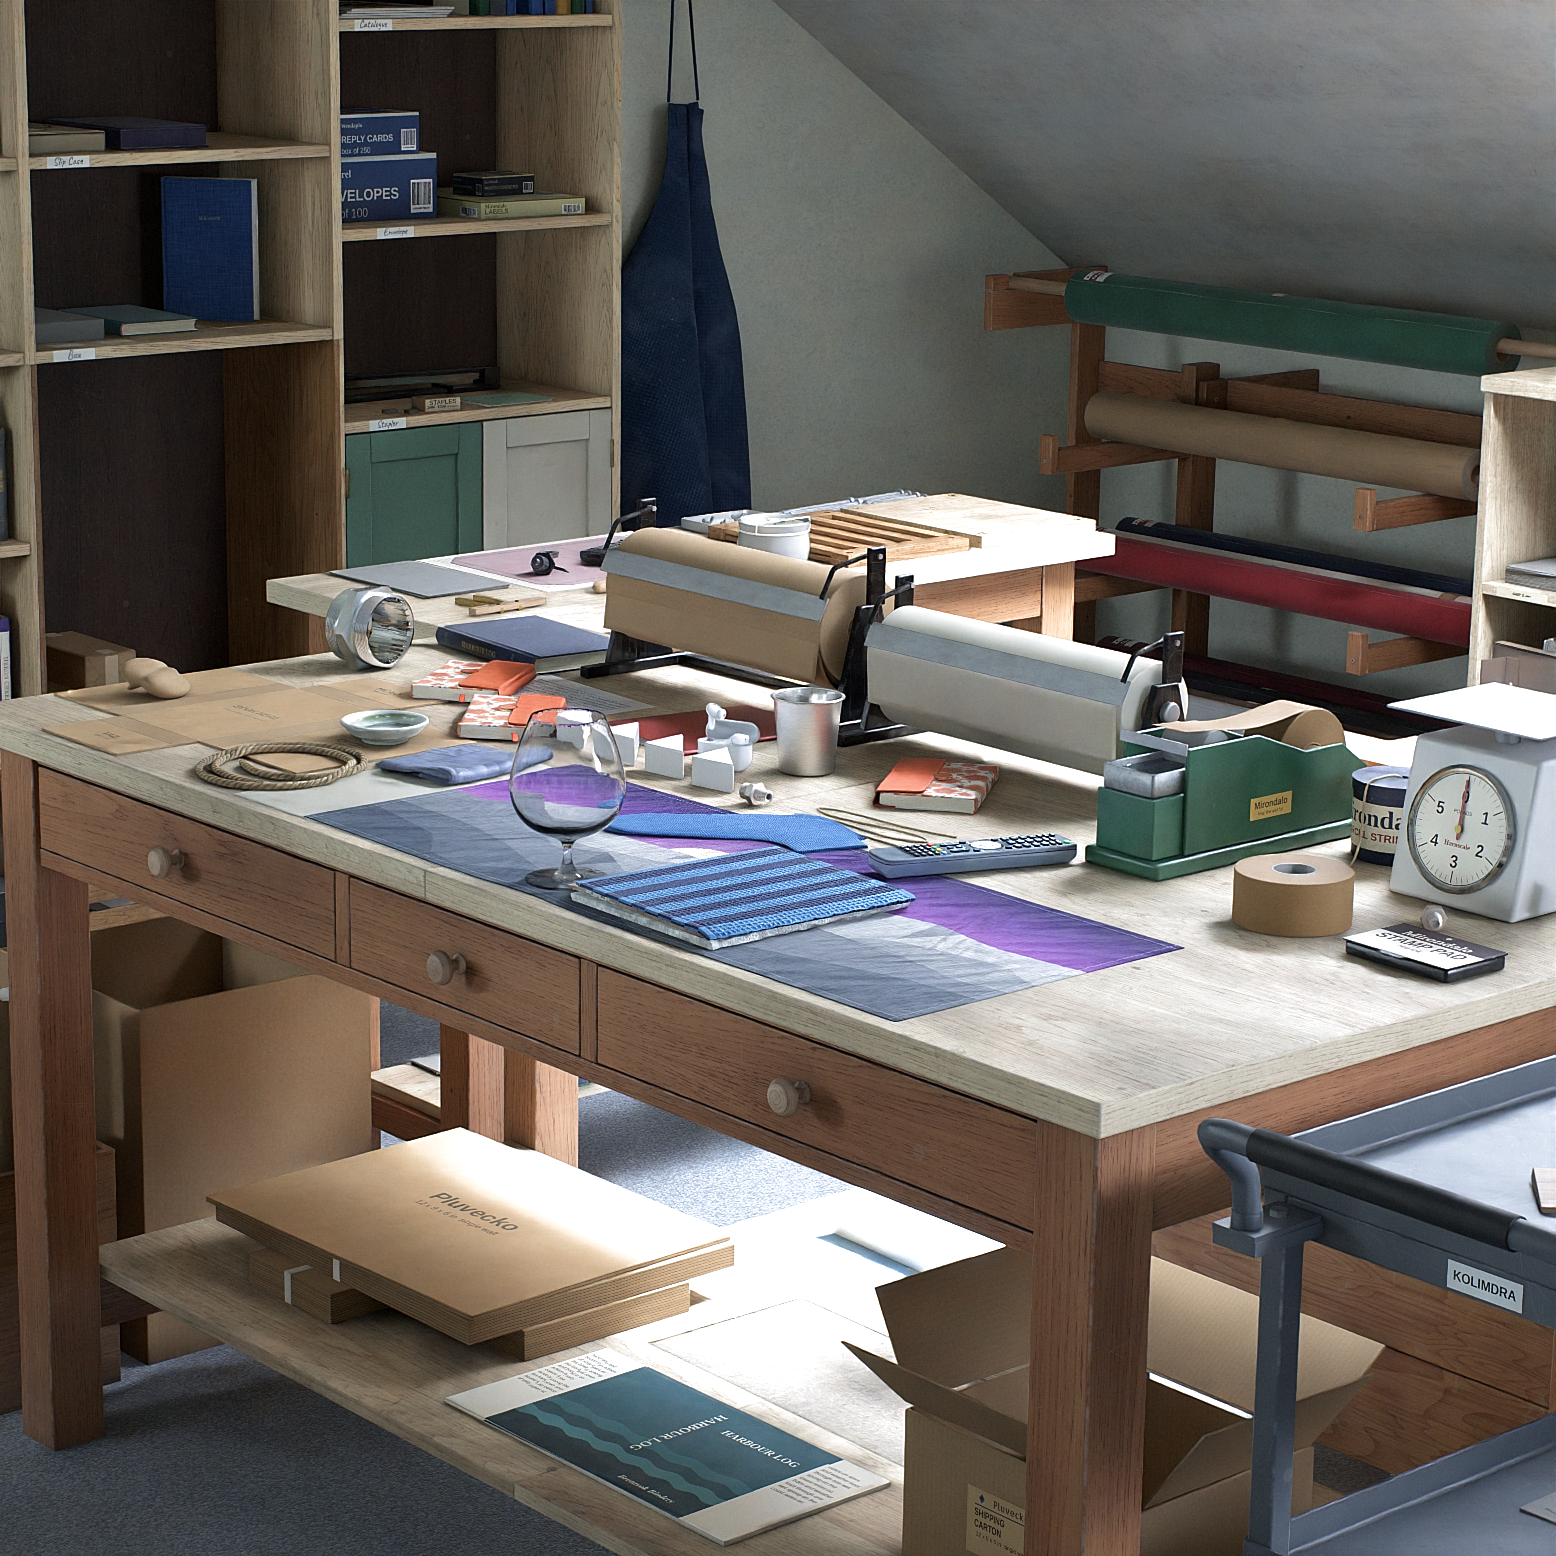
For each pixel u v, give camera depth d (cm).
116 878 415.0
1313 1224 292.8
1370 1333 403.7
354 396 657.4
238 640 663.3
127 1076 462.9
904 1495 366.4
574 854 368.4
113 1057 464.8
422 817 381.7
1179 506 729.4
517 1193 447.4
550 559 510.2
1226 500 765.8
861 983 327.4
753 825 378.0
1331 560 693.4
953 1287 371.9
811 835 374.4
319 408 633.9
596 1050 353.0
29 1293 442.4
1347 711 683.7
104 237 634.2
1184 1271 380.2
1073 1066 306.0
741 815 383.1
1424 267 698.0
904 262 756.8
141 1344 469.8
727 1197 531.3
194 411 652.2
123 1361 470.7
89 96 627.4
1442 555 725.9
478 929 364.4
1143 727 387.3
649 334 704.1
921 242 758.8
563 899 352.4
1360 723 679.6
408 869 364.5
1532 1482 323.5
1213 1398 423.0
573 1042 355.4
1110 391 748.5
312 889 385.5
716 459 713.2
